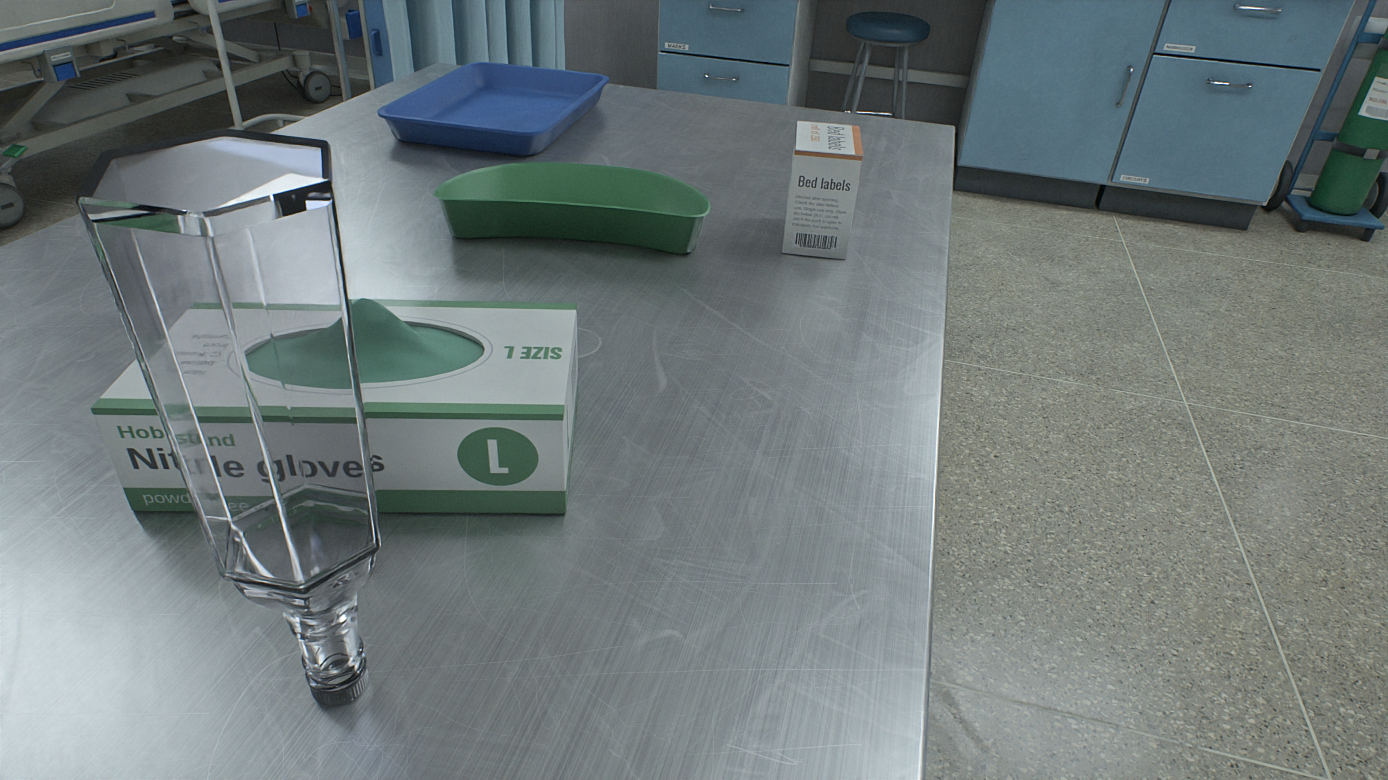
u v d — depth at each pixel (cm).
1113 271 295.0
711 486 52.3
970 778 133.3
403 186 91.3
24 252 74.2
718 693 39.9
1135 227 330.2
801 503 51.4
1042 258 301.4
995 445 206.9
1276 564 176.8
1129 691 148.4
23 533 46.3
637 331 67.7
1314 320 270.9
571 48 421.8
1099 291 281.2
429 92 111.8
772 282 76.2
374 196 88.6
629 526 49.0
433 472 47.4
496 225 80.0
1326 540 183.7
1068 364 240.8
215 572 44.6
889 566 47.3
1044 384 231.3
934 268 80.2
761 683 40.4
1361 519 190.1
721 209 90.1
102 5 283.3
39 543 45.7
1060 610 163.4
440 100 114.2
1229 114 308.4
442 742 37.1
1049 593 166.9
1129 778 134.6
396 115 100.5
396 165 96.5
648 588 45.1
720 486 52.3
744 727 38.4
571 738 37.6
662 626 43.0
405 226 82.6
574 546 47.4
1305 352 253.1
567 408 48.9
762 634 42.9
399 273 74.2
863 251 82.7
